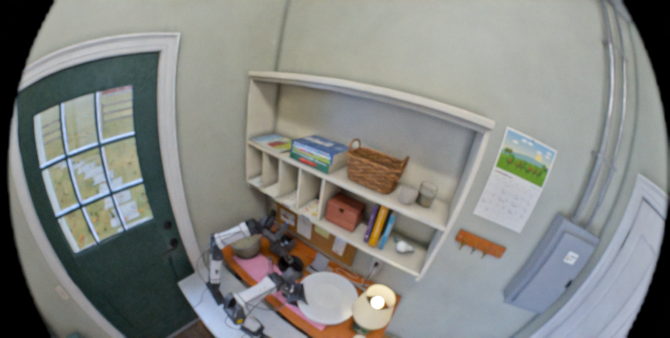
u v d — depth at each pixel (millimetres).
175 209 941
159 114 713
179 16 577
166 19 529
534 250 686
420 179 957
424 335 1196
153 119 701
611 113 259
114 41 346
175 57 656
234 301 652
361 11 865
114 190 587
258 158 1354
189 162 965
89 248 432
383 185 864
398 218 1074
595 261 361
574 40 323
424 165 929
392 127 964
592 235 396
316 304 934
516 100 624
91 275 411
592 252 375
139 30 441
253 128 1225
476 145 669
